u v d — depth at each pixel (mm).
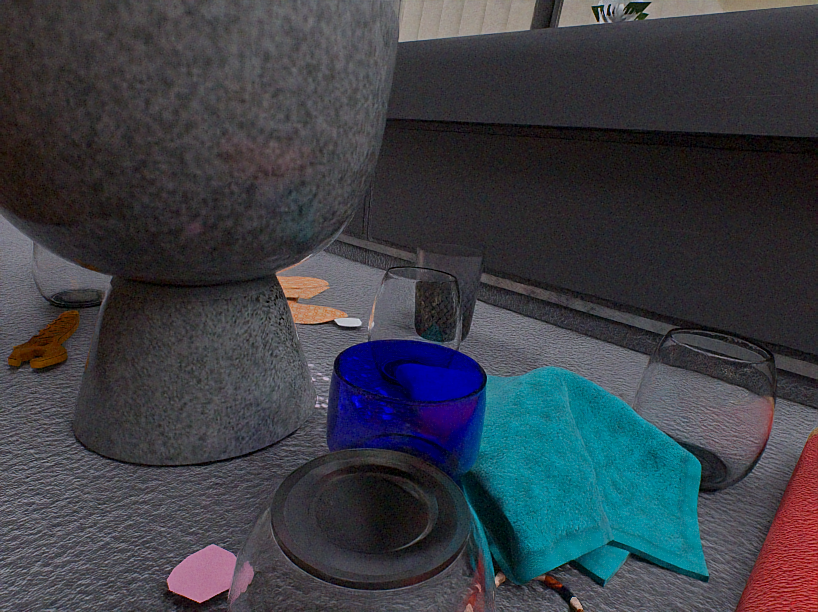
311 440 381
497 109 679
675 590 276
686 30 521
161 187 250
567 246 678
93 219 258
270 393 365
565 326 701
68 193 249
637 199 609
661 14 999
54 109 229
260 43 239
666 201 587
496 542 280
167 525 286
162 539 276
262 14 235
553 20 1150
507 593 264
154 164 243
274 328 372
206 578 254
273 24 239
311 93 264
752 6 582
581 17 1103
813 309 510
